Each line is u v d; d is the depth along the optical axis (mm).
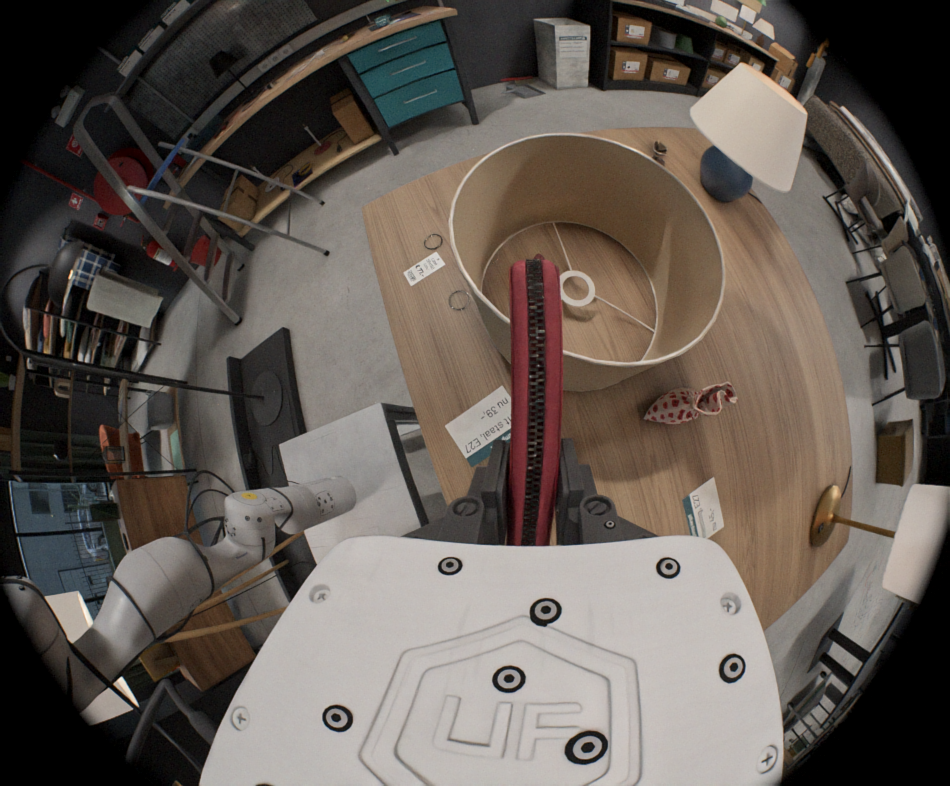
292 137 1344
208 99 600
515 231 442
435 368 454
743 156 196
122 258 1092
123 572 85
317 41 652
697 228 227
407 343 469
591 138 240
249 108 672
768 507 291
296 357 1395
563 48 893
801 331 299
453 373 447
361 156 1537
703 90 923
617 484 376
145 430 1986
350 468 626
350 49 590
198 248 1672
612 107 1191
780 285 320
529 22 800
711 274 221
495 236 415
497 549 55
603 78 1096
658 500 357
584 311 415
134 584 86
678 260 293
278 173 1516
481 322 447
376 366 1277
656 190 255
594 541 67
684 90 1013
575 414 403
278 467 1280
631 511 365
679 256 288
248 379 1401
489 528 91
